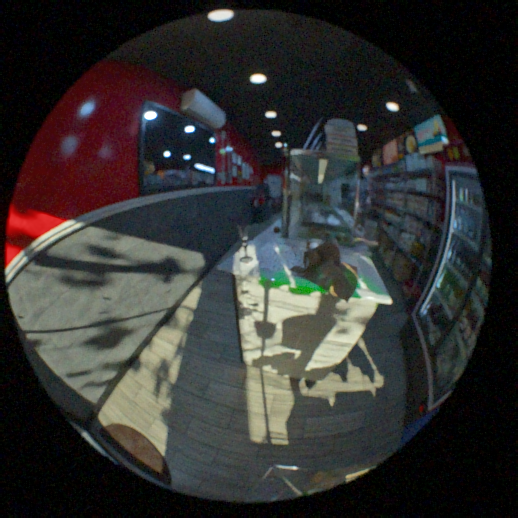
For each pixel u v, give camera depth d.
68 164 0.287
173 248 1.561
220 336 1.329
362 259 0.686
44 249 0.243
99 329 0.643
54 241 0.321
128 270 0.987
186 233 1.774
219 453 0.334
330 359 0.682
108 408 0.342
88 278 0.610
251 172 4.475
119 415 0.349
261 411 0.674
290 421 0.572
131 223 0.979
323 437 0.377
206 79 0.879
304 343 0.712
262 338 0.834
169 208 1.416
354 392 0.642
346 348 0.607
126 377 0.728
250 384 0.888
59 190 0.289
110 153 0.597
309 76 0.747
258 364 1.002
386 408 0.343
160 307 1.375
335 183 9.136
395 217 1.763
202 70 0.685
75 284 0.497
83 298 0.552
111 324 0.768
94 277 0.663
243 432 0.516
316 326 0.636
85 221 0.551
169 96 0.843
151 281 1.258
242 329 0.877
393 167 1.552
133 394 0.608
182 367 0.983
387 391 0.487
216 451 0.348
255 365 1.029
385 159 2.081
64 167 0.264
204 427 0.528
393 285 1.750
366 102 0.819
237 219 3.626
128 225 0.951
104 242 0.743
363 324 0.521
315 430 0.455
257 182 5.475
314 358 0.730
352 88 0.675
